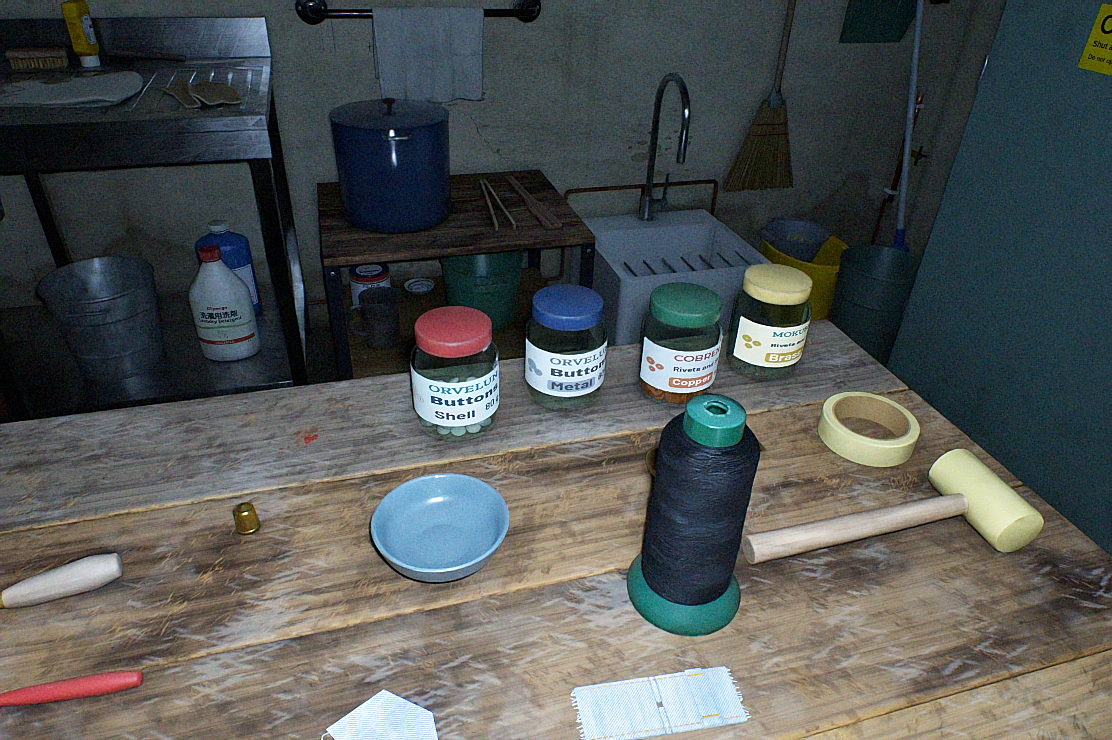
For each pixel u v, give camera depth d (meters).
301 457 0.645
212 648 0.484
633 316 2.235
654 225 2.530
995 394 1.848
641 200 2.544
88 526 0.569
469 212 2.093
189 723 0.441
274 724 0.442
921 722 0.457
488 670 0.477
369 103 1.956
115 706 0.448
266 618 0.505
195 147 1.541
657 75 2.380
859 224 2.929
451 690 0.464
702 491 0.447
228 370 1.942
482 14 2.024
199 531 0.569
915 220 2.951
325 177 2.258
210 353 1.961
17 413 1.745
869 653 0.497
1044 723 0.459
